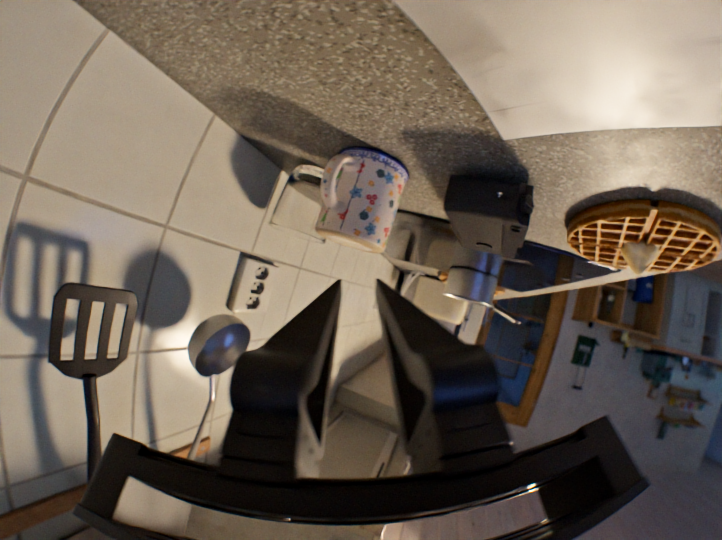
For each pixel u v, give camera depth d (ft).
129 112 0.514
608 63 0.208
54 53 0.255
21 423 0.285
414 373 0.233
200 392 1.038
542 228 0.927
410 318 0.304
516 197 0.625
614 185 0.480
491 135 0.543
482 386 0.189
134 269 0.671
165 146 0.669
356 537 0.933
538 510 3.769
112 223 0.569
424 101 0.514
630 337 5.539
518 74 0.314
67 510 0.329
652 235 0.490
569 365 7.053
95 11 0.278
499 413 0.180
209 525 0.722
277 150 1.026
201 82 0.607
